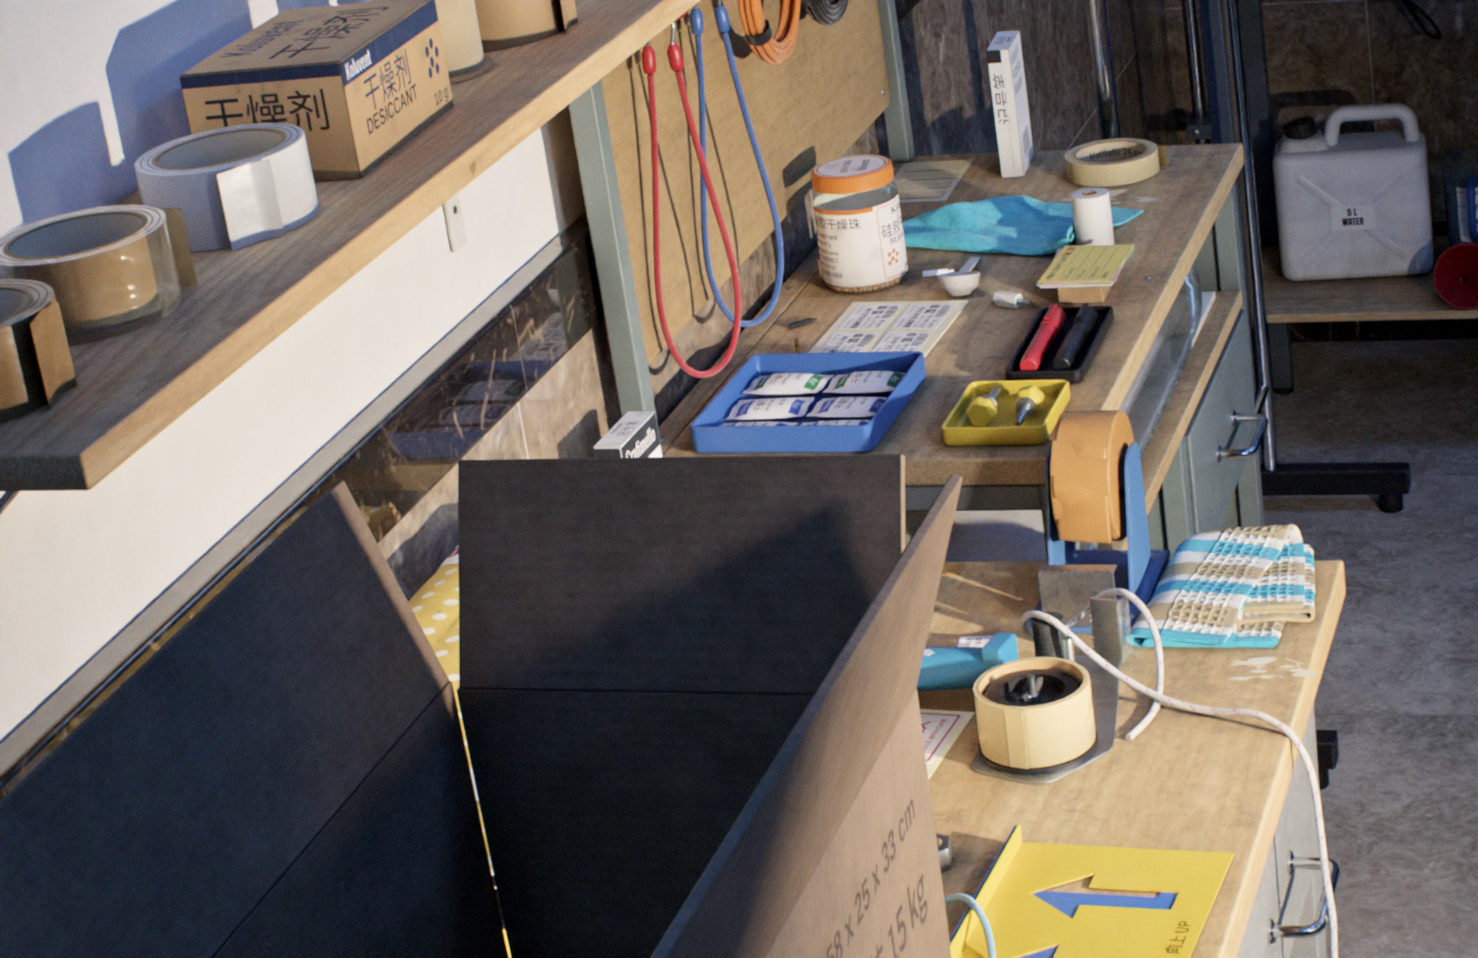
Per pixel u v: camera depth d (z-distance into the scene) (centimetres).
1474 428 465.5
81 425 145.8
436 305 230.9
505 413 236.0
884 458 150.0
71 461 142.1
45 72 178.2
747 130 270.2
